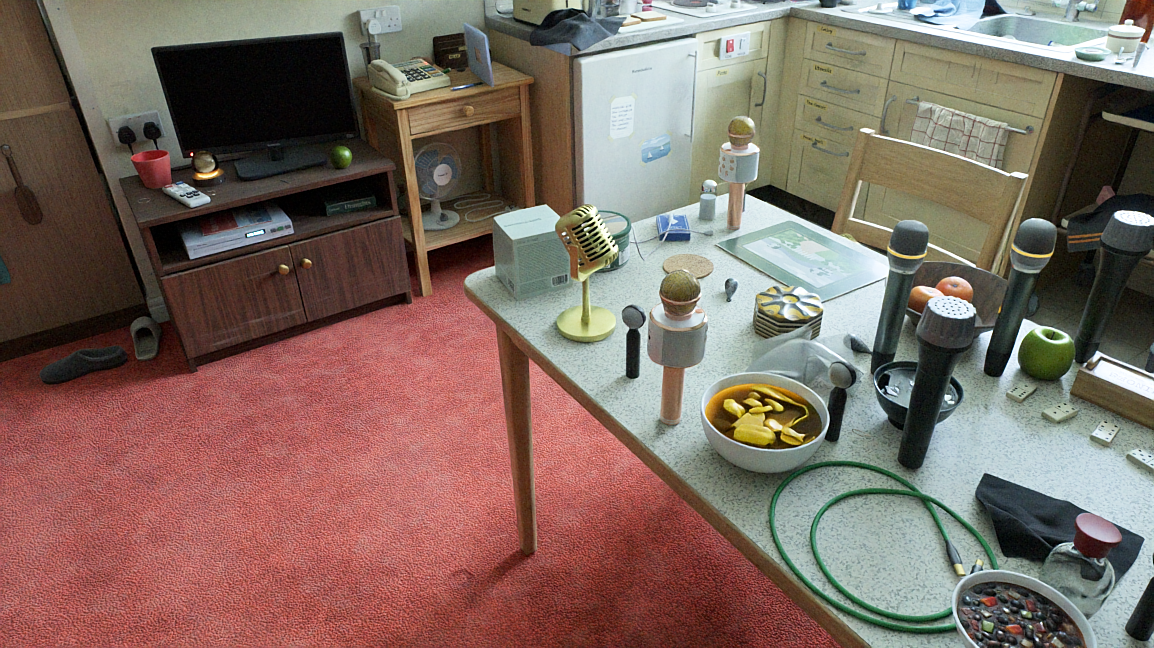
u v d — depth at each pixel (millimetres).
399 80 2580
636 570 1839
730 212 1669
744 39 2995
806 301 1318
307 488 2095
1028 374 1214
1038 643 769
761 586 1792
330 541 1936
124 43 2419
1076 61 2266
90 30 2357
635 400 1190
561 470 2133
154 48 2335
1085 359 1229
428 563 1870
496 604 1766
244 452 2224
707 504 1007
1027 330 1330
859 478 1038
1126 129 2706
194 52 2369
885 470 1040
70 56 2356
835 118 3068
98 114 2460
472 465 2157
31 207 2454
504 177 3324
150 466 2183
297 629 1722
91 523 2005
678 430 1129
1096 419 1129
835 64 2981
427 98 2596
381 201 2773
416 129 2642
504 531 1951
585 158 2807
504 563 1865
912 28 2678
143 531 1977
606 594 1783
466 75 2821
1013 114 2474
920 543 942
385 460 2183
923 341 935
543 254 1431
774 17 3035
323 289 2669
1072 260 2938
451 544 1919
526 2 2803
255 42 2405
